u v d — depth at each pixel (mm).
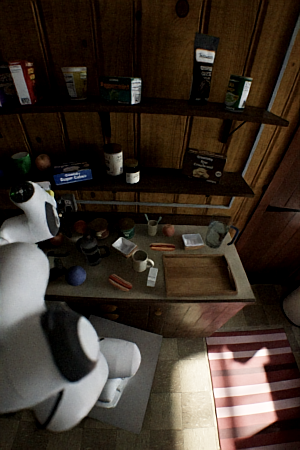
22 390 206
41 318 251
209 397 1213
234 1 490
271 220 1212
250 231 1265
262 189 1030
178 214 1168
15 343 229
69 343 231
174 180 858
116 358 482
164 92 705
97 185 804
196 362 1386
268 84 660
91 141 853
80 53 608
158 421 1110
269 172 949
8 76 563
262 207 1107
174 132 820
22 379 207
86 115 769
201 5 505
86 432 1047
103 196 1085
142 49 602
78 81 593
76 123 793
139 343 842
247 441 1008
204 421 1107
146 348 827
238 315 1664
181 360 1396
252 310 1698
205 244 1108
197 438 1038
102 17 533
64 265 966
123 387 706
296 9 489
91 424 1082
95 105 569
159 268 977
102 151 889
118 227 1060
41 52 598
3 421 1041
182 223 1209
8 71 558
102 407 652
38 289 289
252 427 1062
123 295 862
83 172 800
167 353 1432
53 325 243
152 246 1046
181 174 883
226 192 805
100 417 633
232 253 1065
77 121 786
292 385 1232
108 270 957
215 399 1198
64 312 270
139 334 871
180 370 1345
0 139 832
